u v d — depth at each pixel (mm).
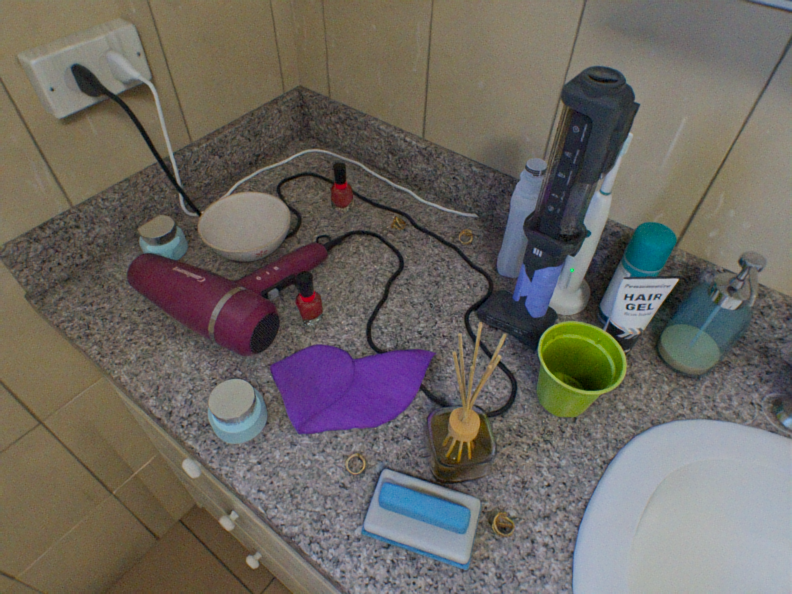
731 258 657
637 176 670
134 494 1151
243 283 688
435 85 780
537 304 639
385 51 800
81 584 1152
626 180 683
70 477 974
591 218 627
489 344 690
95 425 962
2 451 832
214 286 647
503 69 698
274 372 644
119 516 1145
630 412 627
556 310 721
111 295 737
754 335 678
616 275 666
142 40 701
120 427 1017
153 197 807
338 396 631
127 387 642
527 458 588
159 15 704
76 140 694
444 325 710
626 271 644
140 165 786
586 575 501
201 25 758
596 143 463
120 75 648
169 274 666
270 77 904
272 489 562
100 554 1155
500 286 758
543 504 555
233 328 621
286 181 909
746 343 692
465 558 500
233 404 573
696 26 537
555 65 651
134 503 1166
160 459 1166
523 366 668
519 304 657
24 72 611
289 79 941
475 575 509
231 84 847
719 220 639
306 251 752
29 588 1027
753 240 628
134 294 739
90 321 707
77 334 692
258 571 1274
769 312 647
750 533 642
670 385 653
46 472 922
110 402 965
